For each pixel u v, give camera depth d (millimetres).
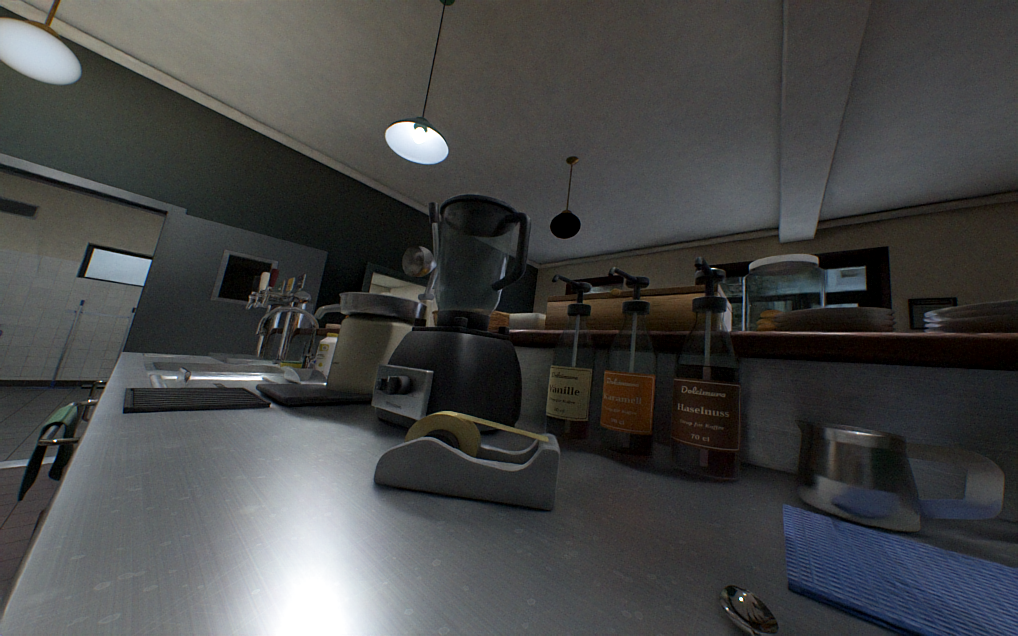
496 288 516
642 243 4395
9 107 1806
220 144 2492
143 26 1893
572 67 1905
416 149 1555
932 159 2375
